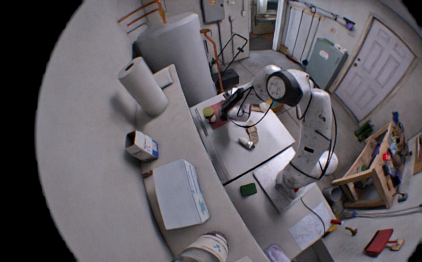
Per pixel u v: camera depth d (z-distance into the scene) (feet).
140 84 1.016
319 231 1.930
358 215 3.123
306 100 1.105
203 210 0.898
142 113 1.524
